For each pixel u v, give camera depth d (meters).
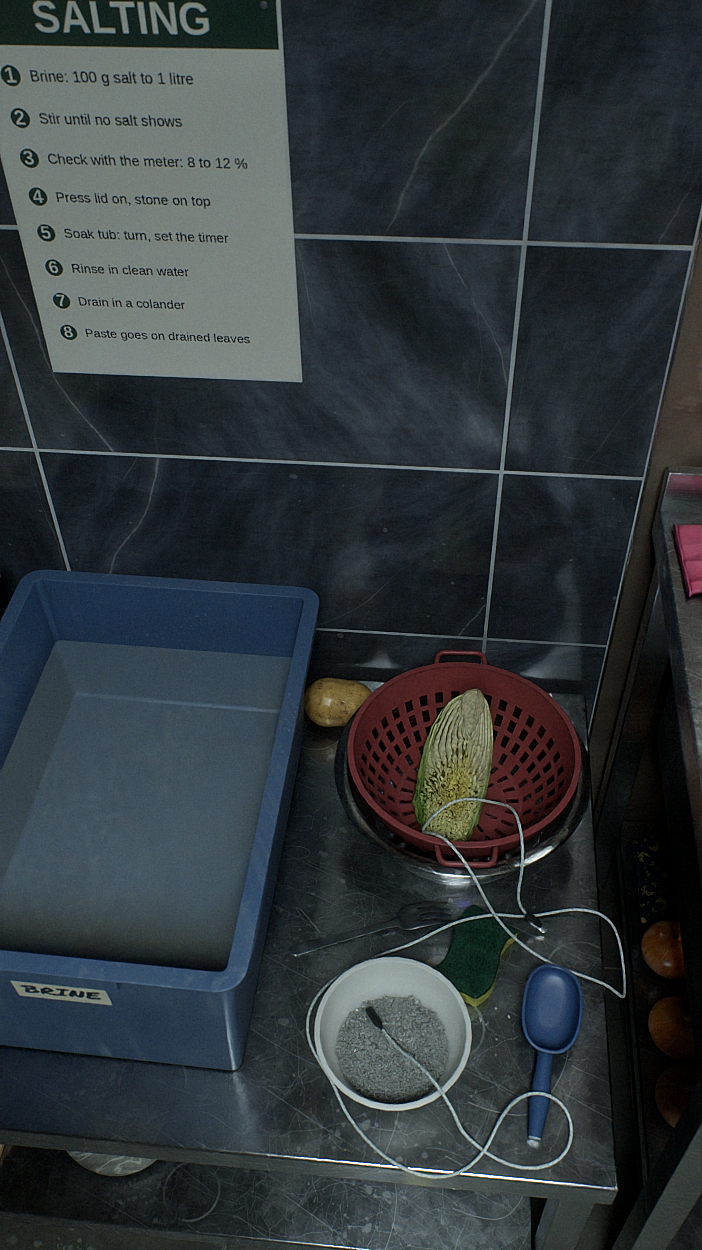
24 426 1.409
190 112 1.102
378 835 1.361
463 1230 1.473
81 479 1.462
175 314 1.268
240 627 1.466
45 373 1.347
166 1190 1.514
